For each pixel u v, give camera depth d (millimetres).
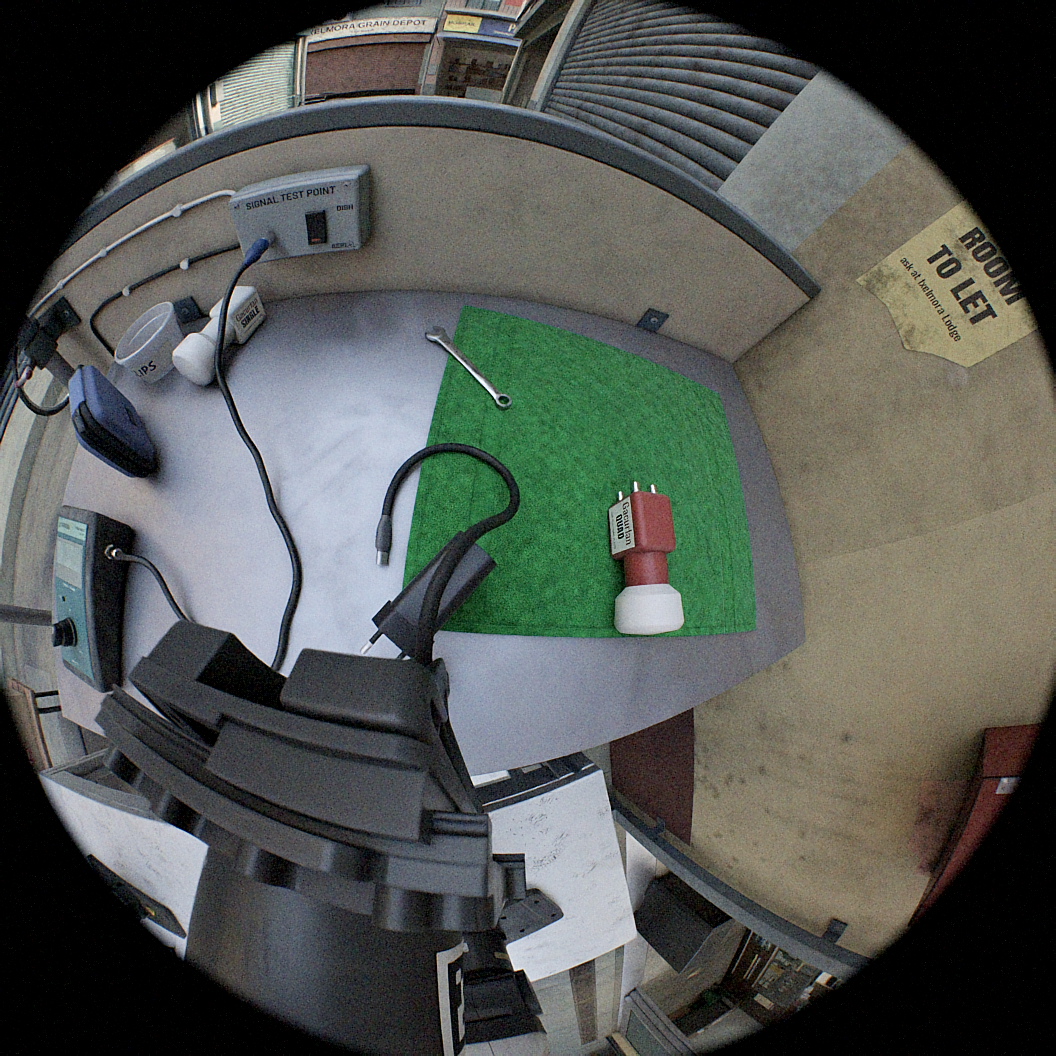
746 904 265
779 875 264
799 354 355
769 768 400
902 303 152
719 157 345
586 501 298
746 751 465
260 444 221
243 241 138
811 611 382
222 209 105
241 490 207
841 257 209
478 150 151
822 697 336
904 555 231
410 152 139
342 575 223
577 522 289
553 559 274
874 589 276
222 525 195
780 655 346
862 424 278
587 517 294
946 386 133
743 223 209
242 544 199
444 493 259
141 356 137
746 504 384
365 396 262
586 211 230
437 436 270
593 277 327
